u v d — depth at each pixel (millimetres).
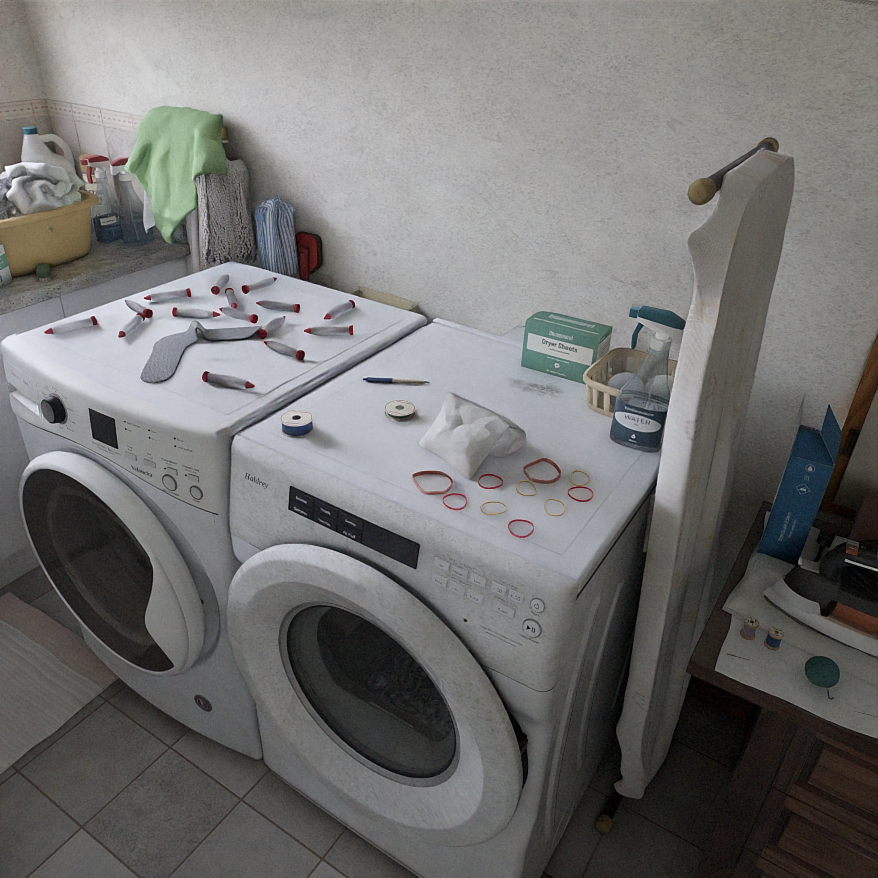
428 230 1917
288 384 1533
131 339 1687
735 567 1431
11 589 2355
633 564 1399
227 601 1457
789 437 1634
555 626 1085
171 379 1532
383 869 1661
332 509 1247
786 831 1305
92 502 1579
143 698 2025
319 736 1533
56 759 1862
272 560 1296
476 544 1131
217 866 1654
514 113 1659
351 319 1826
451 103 1731
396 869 1662
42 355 1605
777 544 1434
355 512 1227
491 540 1142
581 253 1715
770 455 1675
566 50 1541
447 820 1355
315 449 1339
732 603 1336
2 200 2078
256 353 1648
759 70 1370
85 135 2490
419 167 1851
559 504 1224
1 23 2352
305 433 1377
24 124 2498
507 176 1733
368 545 1228
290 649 1482
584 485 1272
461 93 1707
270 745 1734
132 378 1532
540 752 1253
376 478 1271
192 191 2123
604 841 1732
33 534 1802
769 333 1562
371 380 1561
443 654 1144
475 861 1449
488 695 1148
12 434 2163
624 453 1363
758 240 1197
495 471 1299
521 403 1509
